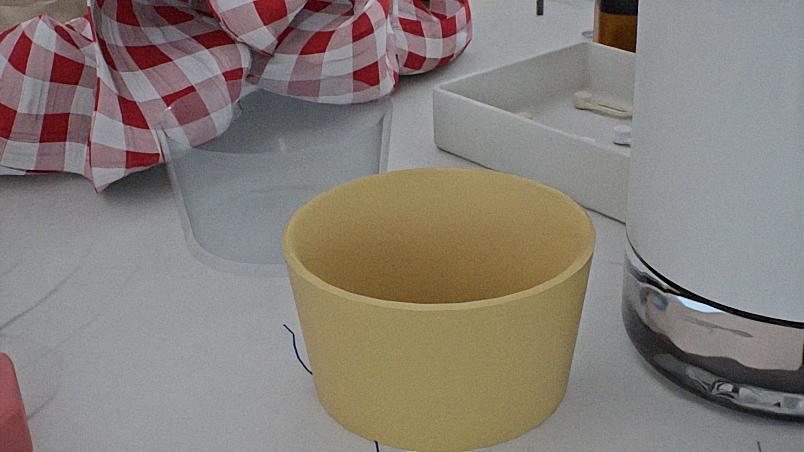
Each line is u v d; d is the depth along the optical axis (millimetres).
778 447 283
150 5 472
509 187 332
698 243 281
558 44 636
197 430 297
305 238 312
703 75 262
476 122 458
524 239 333
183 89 438
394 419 282
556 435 292
